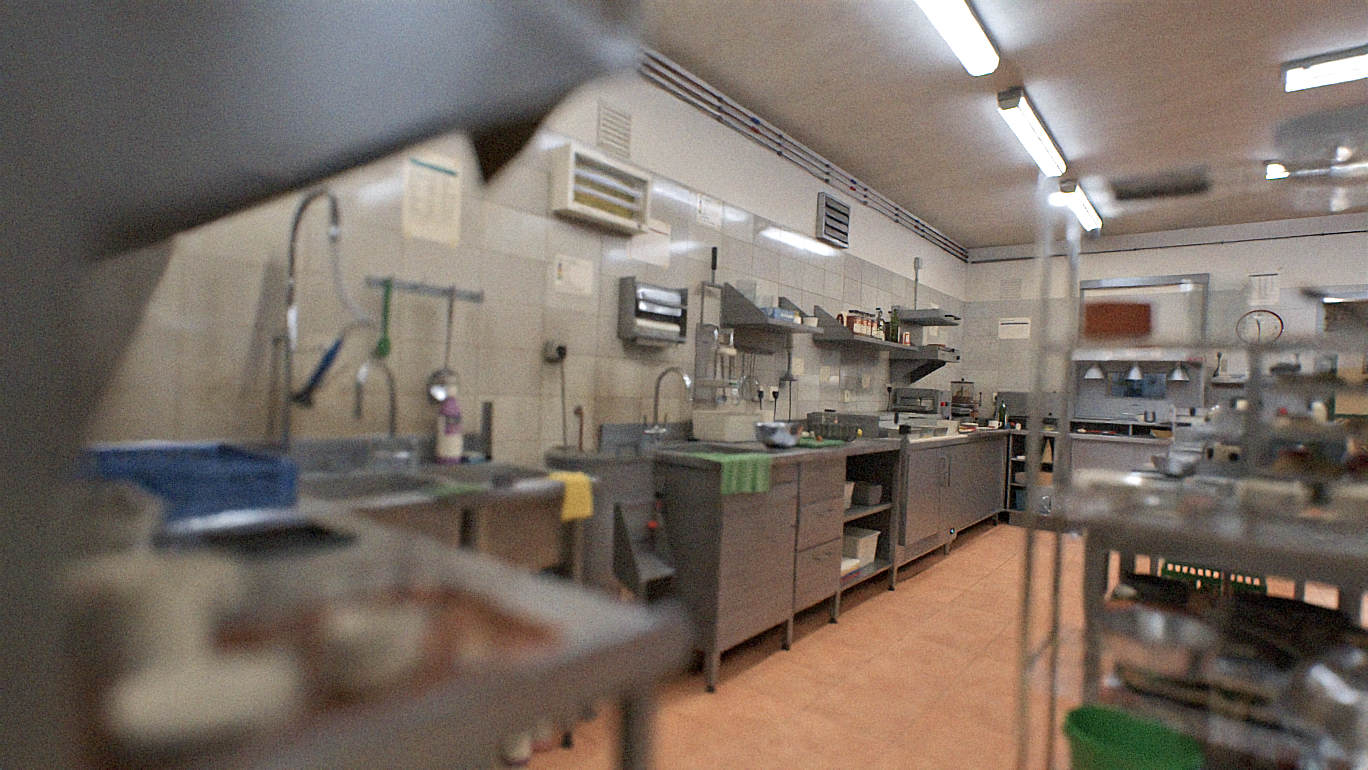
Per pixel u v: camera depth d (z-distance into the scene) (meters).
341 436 2.070
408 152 0.993
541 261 2.650
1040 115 3.642
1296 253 5.381
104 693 0.604
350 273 2.071
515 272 2.552
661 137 3.174
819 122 3.863
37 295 0.314
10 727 0.313
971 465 5.251
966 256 6.918
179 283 1.733
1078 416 6.303
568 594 0.947
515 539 1.963
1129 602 2.079
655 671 0.790
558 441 2.754
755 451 3.022
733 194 3.655
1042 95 3.402
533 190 2.603
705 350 3.493
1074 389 6.290
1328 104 3.367
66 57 0.319
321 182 1.201
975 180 4.777
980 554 4.966
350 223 2.065
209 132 0.427
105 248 0.986
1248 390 1.956
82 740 0.509
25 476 0.313
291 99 0.463
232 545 1.080
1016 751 1.526
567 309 2.763
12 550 0.311
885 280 5.341
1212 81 3.181
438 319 2.310
